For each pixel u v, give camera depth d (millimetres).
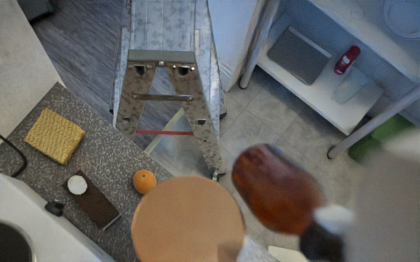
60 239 401
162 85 1442
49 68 462
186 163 1420
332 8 930
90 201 439
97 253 422
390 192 88
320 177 1430
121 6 1465
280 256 1389
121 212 481
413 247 87
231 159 1426
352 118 1285
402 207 86
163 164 1417
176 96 768
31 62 429
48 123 465
